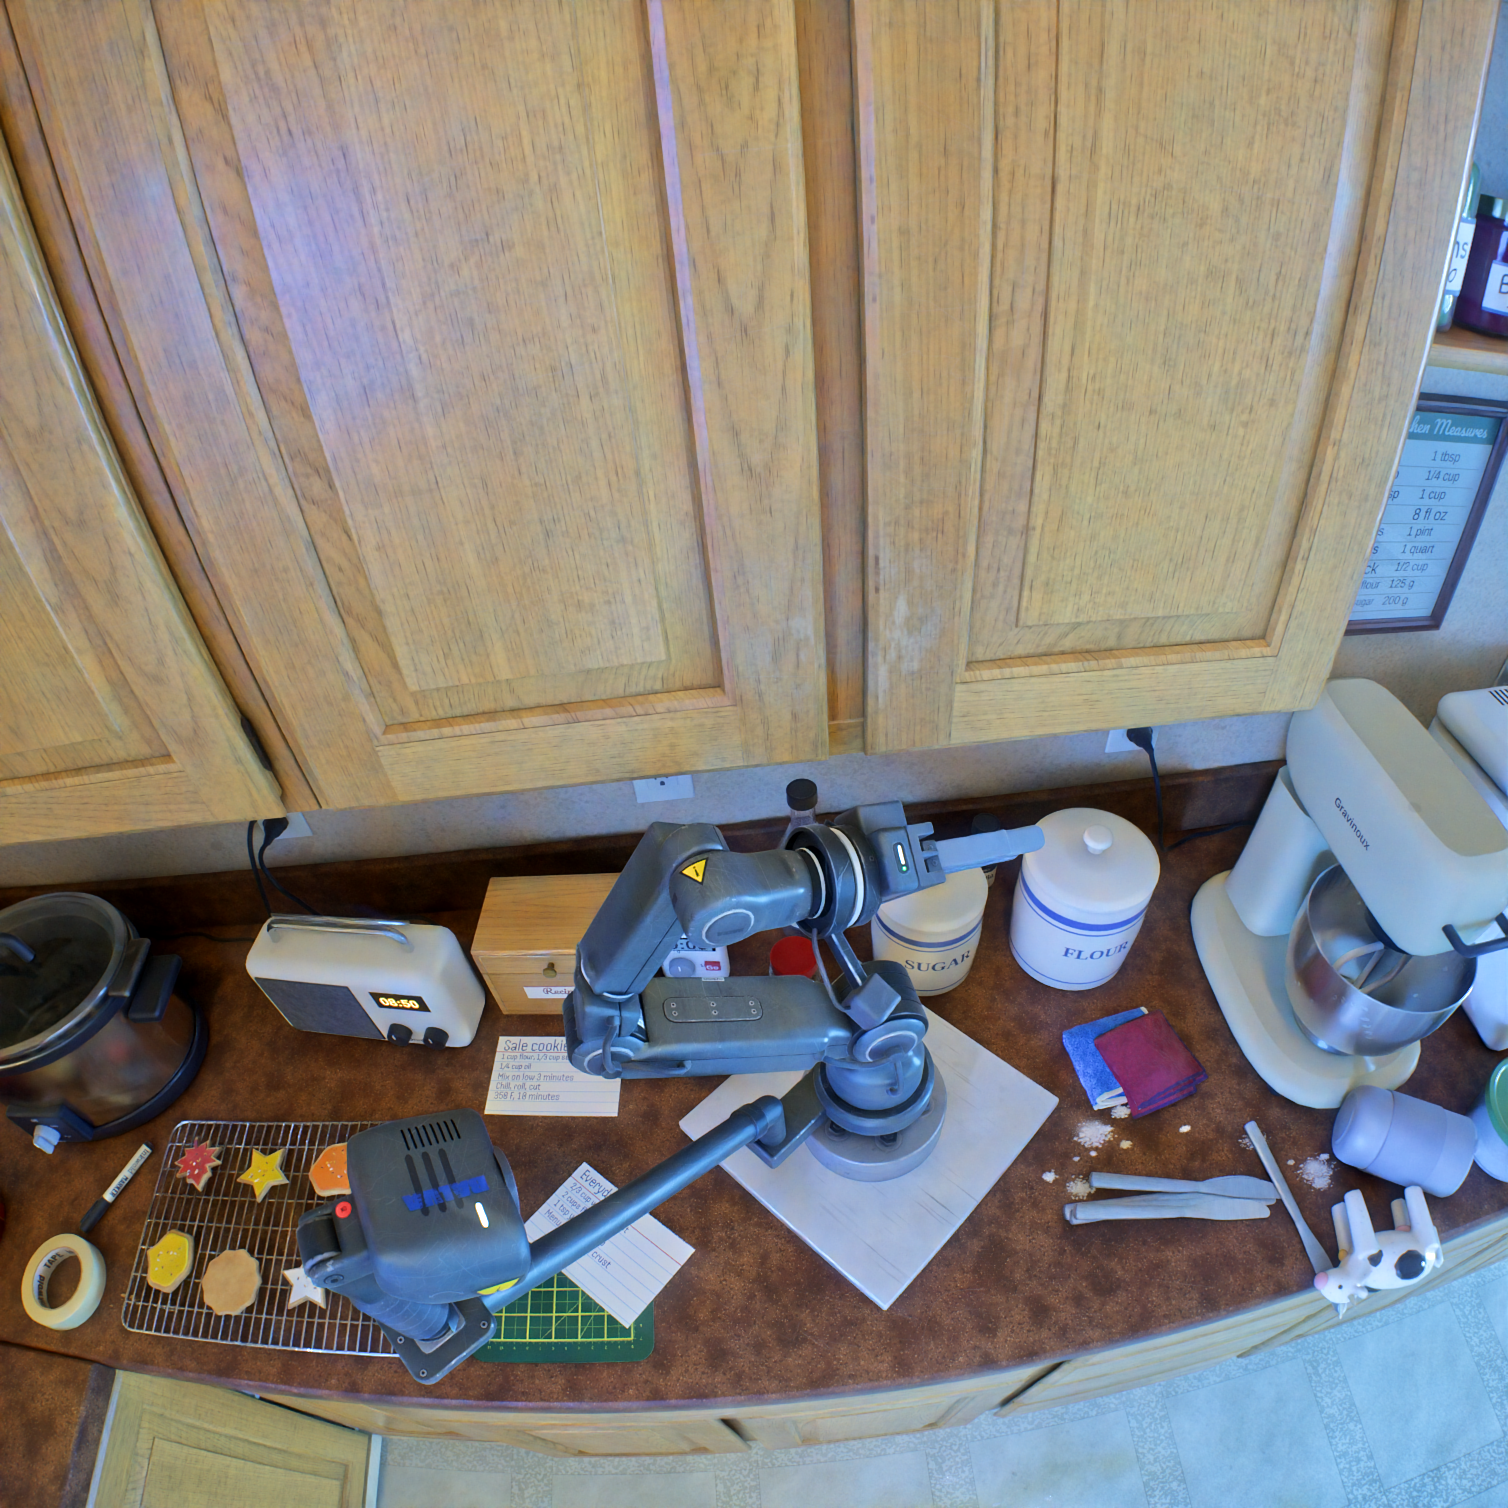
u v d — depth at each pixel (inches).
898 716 21.06
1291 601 19.53
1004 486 17.42
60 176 11.26
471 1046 36.92
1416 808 25.20
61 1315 25.36
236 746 20.01
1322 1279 24.39
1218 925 37.04
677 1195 31.32
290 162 11.59
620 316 14.40
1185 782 40.98
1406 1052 30.64
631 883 20.97
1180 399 15.91
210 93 10.61
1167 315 14.70
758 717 20.74
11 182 10.83
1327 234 13.42
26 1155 31.75
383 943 34.01
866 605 19.09
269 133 11.18
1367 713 29.12
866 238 13.71
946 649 19.82
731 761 21.61
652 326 14.74
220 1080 35.52
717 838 19.80
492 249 13.22
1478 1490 38.34
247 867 41.00
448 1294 12.53
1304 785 31.28
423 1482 47.69
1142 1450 46.59
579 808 39.94
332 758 20.47
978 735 21.67
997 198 13.47
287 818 38.56
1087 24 11.06
